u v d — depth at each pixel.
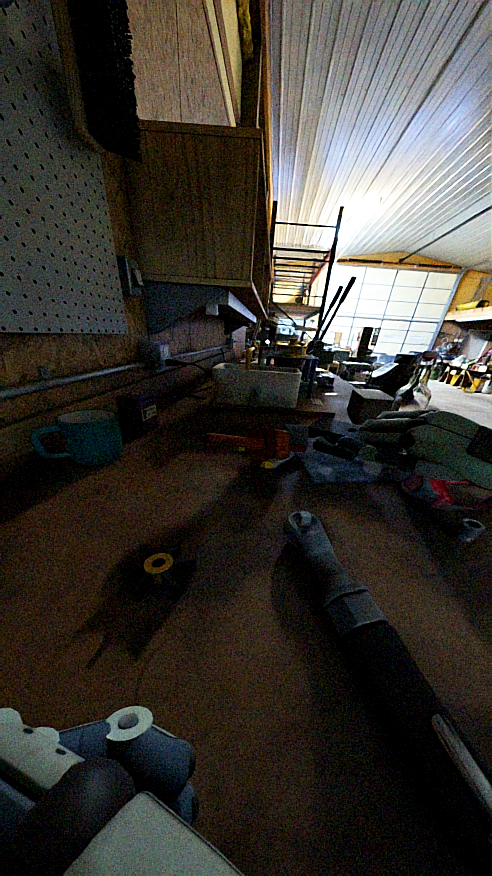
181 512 0.336
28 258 0.361
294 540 0.276
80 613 0.211
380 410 0.736
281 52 2.484
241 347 3.119
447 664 0.194
